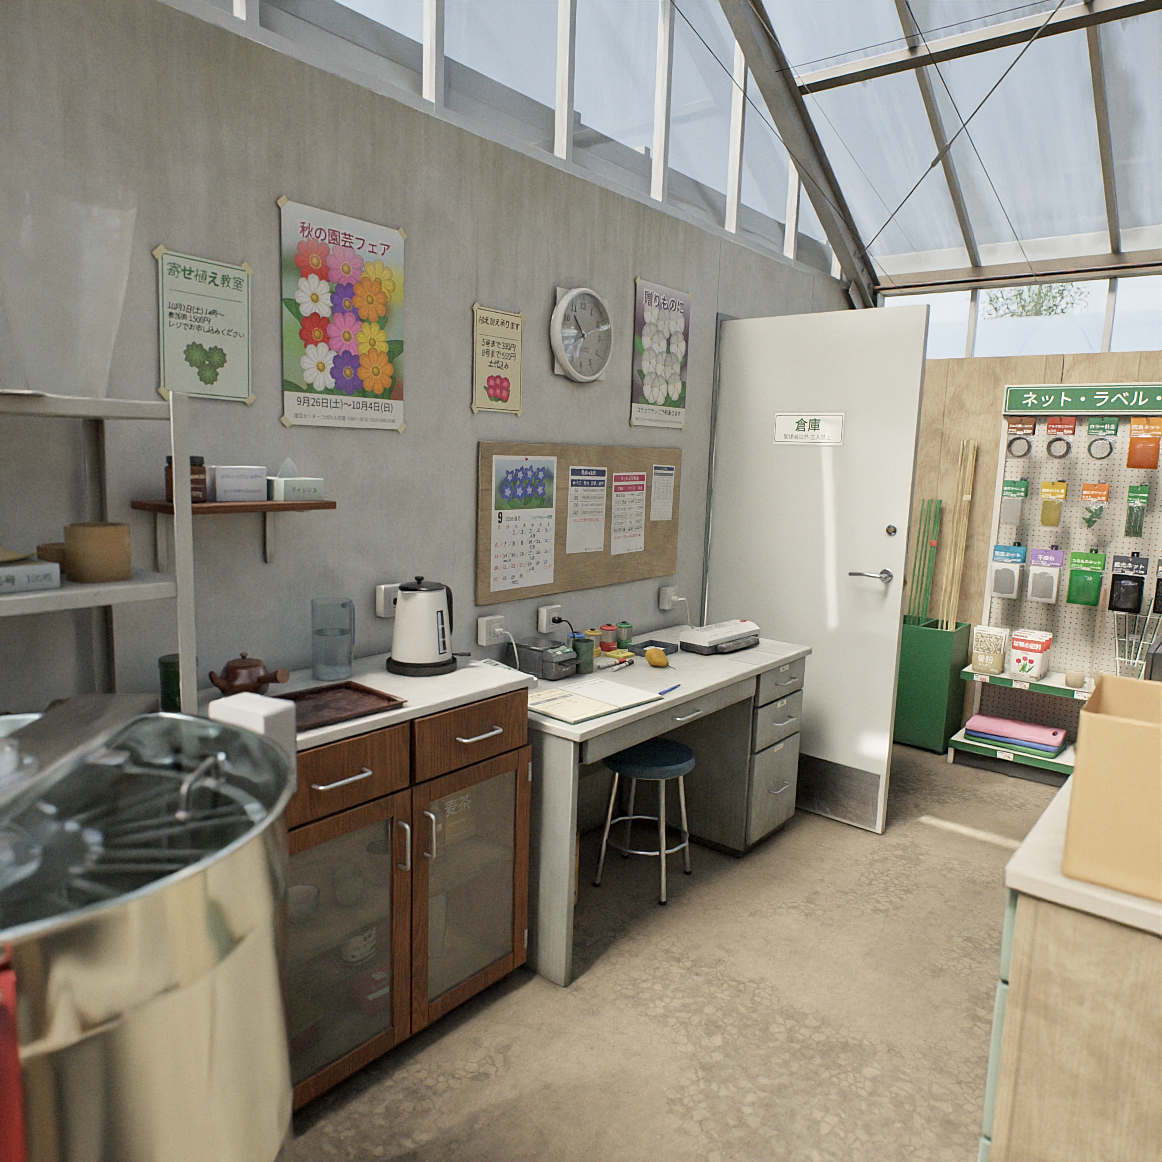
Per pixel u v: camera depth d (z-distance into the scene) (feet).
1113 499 13.108
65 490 5.720
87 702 4.034
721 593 12.226
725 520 12.079
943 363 14.687
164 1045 2.693
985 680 13.476
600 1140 5.981
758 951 8.326
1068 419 12.883
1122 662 13.233
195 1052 2.800
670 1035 7.083
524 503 9.125
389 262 7.484
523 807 7.393
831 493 11.009
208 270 6.269
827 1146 5.994
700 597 12.293
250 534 6.788
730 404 11.866
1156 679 7.401
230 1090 2.969
